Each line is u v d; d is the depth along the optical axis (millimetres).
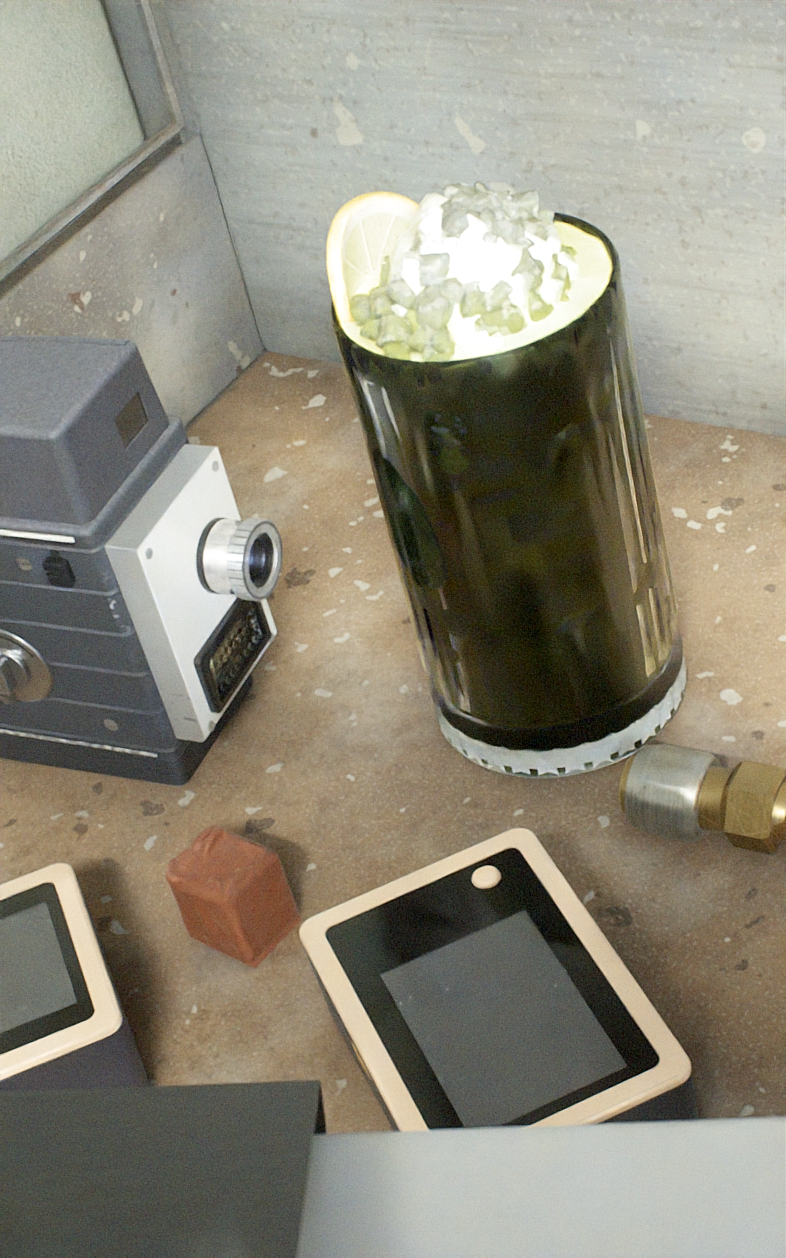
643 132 695
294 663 705
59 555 614
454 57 716
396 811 642
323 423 813
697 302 729
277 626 723
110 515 607
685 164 694
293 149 782
